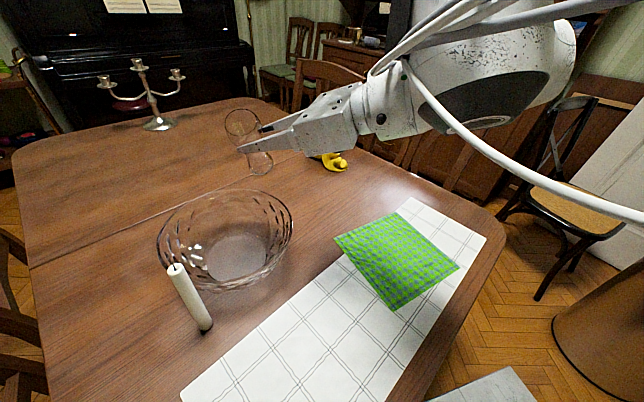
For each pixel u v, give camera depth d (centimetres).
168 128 96.5
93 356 38.1
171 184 71.0
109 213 61.0
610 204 9.4
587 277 146.5
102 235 55.8
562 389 102.7
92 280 47.5
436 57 17.3
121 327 41.5
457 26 15.1
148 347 39.5
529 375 105.8
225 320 43.3
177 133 94.6
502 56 15.3
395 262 54.6
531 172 11.5
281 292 47.9
